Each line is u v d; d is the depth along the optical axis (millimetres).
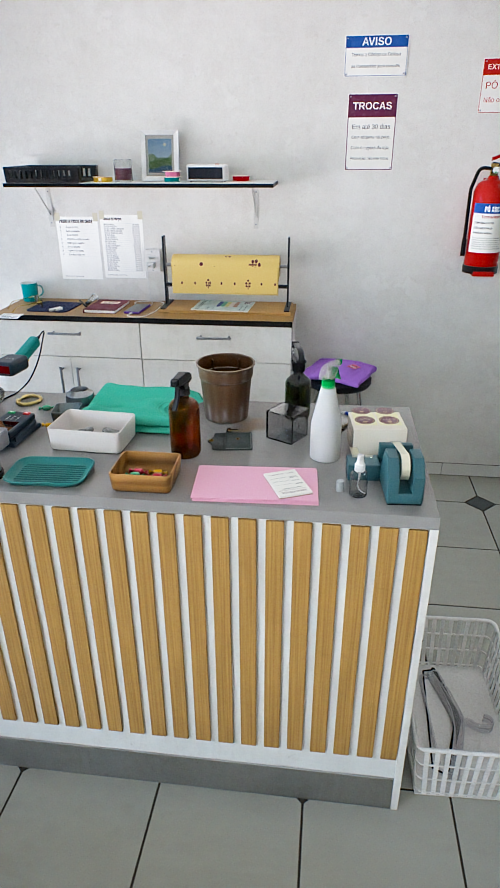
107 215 3013
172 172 2705
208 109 2764
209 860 1568
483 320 3006
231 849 1592
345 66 2629
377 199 2836
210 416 1727
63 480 1427
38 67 2777
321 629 1449
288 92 2698
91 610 1512
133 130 2839
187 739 1678
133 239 3047
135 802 1707
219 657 1526
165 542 1398
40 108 2848
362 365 3033
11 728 1748
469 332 3039
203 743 1676
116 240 3059
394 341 3103
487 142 2686
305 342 3161
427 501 1345
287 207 2898
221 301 3068
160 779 1753
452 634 2093
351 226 2899
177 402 1440
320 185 2840
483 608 2411
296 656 1494
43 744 1751
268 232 2956
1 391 1852
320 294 3050
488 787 1736
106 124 2842
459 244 2874
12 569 1498
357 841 1609
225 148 2823
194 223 2980
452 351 3089
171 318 2839
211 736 1661
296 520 1331
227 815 1673
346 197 2848
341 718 1563
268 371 2896
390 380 3191
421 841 1608
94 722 1683
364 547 1339
